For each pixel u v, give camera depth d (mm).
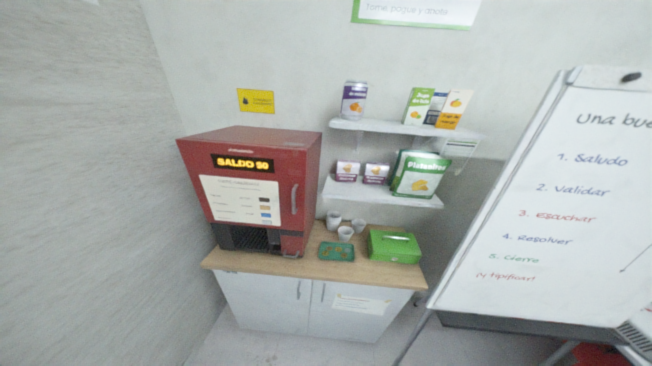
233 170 494
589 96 357
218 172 502
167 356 841
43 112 392
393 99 624
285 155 457
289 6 510
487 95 598
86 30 434
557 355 759
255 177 502
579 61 533
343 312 876
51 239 432
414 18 504
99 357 570
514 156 421
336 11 509
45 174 408
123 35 503
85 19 430
